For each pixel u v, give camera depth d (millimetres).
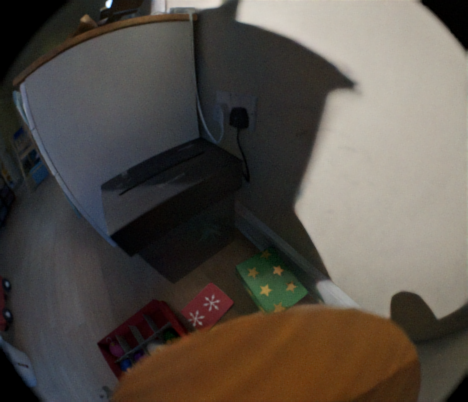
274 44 177
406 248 188
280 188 391
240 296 488
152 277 503
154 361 85
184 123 431
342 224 296
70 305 337
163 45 215
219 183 347
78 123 199
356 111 166
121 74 205
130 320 333
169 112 373
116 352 258
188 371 85
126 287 461
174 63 275
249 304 471
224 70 292
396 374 53
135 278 490
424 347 122
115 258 527
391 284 237
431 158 103
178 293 478
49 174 1012
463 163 54
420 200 142
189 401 64
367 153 190
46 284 337
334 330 109
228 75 295
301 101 225
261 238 573
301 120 249
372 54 88
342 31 90
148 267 526
